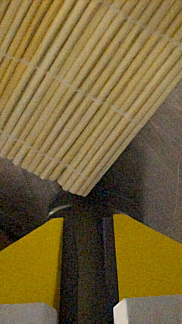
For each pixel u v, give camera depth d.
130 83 0.295
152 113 0.307
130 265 0.089
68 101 0.309
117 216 0.108
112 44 0.279
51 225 0.106
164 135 0.330
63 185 0.353
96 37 0.277
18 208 0.394
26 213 0.397
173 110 0.316
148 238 0.098
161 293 0.081
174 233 0.395
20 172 0.367
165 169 0.350
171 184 0.359
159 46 0.277
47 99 0.310
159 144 0.336
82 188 0.352
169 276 0.085
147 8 0.262
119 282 0.085
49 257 0.094
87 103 0.307
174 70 0.284
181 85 0.303
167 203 0.373
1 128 0.330
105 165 0.339
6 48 0.287
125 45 0.278
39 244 0.099
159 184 0.361
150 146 0.338
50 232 0.103
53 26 0.276
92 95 0.303
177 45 0.274
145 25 0.269
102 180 0.364
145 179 0.359
